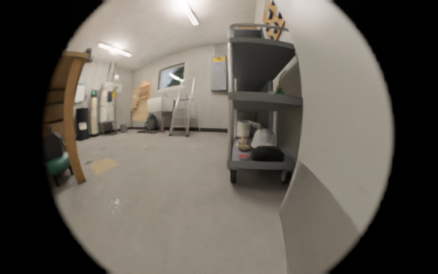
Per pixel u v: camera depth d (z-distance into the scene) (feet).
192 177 2.042
